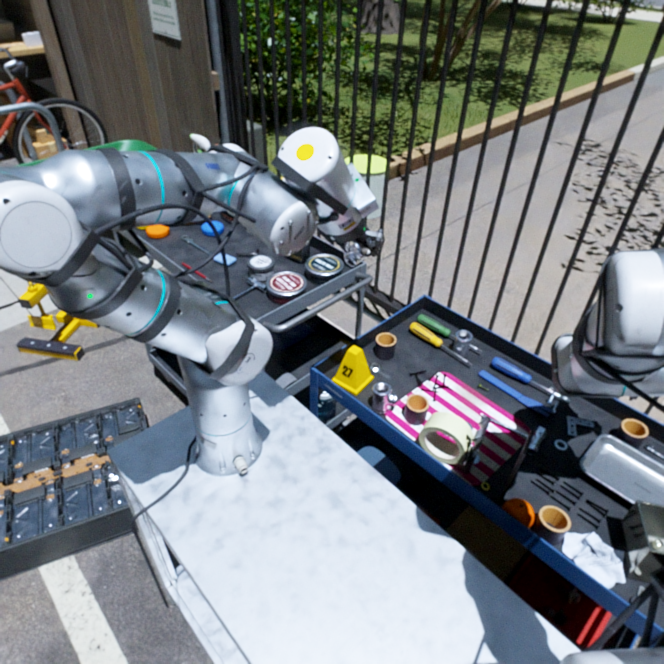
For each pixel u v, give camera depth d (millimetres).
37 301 2333
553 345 836
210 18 2645
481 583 933
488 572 949
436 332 1433
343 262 1710
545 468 1096
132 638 1545
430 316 1504
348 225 904
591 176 4459
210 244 1798
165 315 696
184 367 942
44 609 1603
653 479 1068
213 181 758
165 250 1759
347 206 856
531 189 1814
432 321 1437
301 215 785
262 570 942
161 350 2329
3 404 2256
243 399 1013
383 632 865
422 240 3498
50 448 1915
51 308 2797
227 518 1021
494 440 1148
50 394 2309
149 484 1077
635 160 4789
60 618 1583
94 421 2019
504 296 3001
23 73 3868
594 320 592
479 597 914
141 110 3516
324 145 759
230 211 764
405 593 916
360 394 1252
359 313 1750
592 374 683
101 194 630
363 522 1021
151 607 1615
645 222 3794
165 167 702
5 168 592
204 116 2977
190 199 734
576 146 1641
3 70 4452
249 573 937
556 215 1790
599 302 485
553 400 1252
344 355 1333
